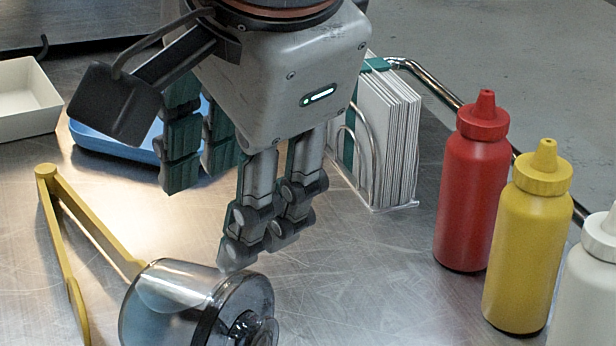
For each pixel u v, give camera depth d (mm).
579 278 604
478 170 739
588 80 3345
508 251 690
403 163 860
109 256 787
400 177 870
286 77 331
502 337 726
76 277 776
